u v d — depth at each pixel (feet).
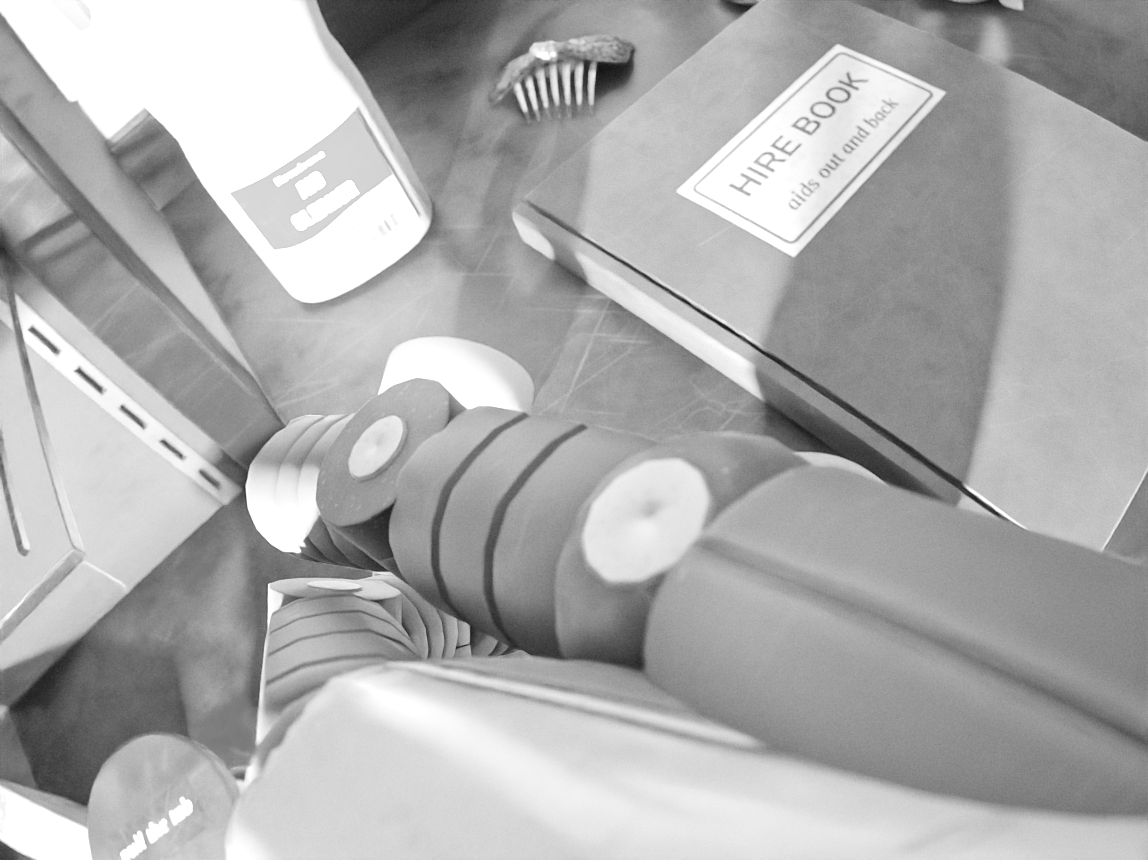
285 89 1.002
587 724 0.178
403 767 0.178
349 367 1.240
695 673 0.191
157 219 1.655
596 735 0.171
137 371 1.628
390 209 1.232
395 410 0.380
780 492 0.226
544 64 1.431
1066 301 0.915
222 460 2.096
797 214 1.078
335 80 1.051
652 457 0.262
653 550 0.237
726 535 0.219
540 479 0.294
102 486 1.880
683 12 1.460
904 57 1.178
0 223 1.233
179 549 2.159
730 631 0.189
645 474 0.257
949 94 1.120
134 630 2.071
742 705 0.171
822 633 0.166
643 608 0.232
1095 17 1.223
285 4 0.935
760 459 0.250
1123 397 0.838
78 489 1.834
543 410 1.116
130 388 1.780
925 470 0.871
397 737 0.187
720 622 0.194
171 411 1.898
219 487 2.146
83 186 1.489
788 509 0.217
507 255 1.264
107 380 1.719
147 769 1.215
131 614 2.099
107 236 1.467
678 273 1.082
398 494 0.340
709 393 1.065
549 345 1.164
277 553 2.070
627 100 1.370
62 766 1.917
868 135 1.116
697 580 0.213
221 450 2.074
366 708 0.204
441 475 0.326
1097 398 0.848
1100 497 0.795
